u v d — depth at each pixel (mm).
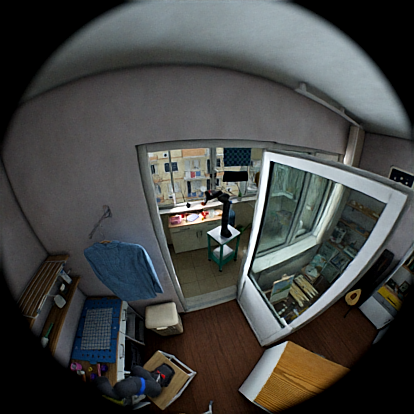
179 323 1340
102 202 739
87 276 946
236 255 2583
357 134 902
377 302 918
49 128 428
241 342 1298
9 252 347
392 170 944
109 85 468
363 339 773
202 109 682
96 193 702
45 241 674
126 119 588
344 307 1349
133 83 508
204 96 648
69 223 707
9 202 397
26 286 405
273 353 862
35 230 607
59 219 666
